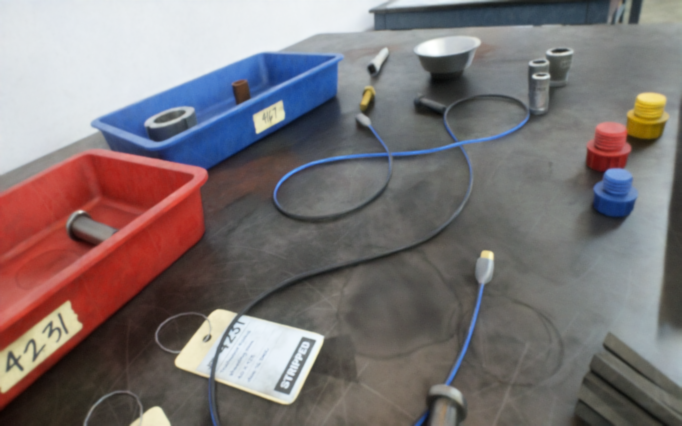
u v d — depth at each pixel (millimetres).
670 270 277
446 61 645
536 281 290
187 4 943
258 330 294
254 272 352
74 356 308
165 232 363
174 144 489
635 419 180
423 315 282
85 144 726
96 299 318
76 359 305
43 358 291
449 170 435
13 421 270
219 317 312
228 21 1038
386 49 847
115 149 605
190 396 262
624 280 277
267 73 818
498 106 550
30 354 283
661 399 178
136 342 309
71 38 772
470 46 690
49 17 739
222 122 533
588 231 322
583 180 379
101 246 311
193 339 299
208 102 741
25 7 709
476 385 234
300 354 271
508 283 293
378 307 295
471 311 278
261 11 1115
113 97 849
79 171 492
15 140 730
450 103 588
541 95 499
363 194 425
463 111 556
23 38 714
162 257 366
